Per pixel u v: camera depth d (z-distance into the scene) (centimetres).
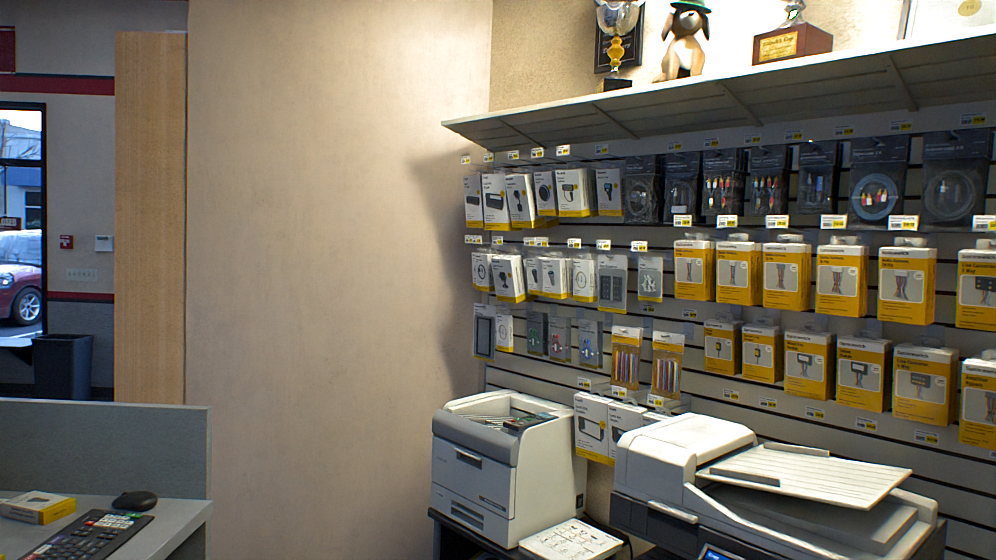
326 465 277.6
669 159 183.1
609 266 204.3
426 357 273.9
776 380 171.4
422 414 275.5
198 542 164.2
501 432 203.5
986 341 143.3
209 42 267.0
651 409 208.6
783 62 148.0
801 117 170.3
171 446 162.7
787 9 159.5
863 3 162.3
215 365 275.6
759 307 181.4
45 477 163.7
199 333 274.8
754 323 175.1
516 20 254.0
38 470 163.6
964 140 131.6
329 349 274.4
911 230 139.8
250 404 276.4
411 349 273.8
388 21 265.3
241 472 278.4
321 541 279.8
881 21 159.4
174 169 271.8
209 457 164.3
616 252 217.6
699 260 174.9
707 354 183.7
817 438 170.3
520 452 200.2
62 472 163.6
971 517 145.8
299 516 279.2
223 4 265.9
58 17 574.2
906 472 137.4
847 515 134.7
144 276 274.9
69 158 582.0
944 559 149.8
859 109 159.1
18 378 595.7
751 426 183.6
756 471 143.0
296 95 267.8
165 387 277.8
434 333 273.2
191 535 164.1
